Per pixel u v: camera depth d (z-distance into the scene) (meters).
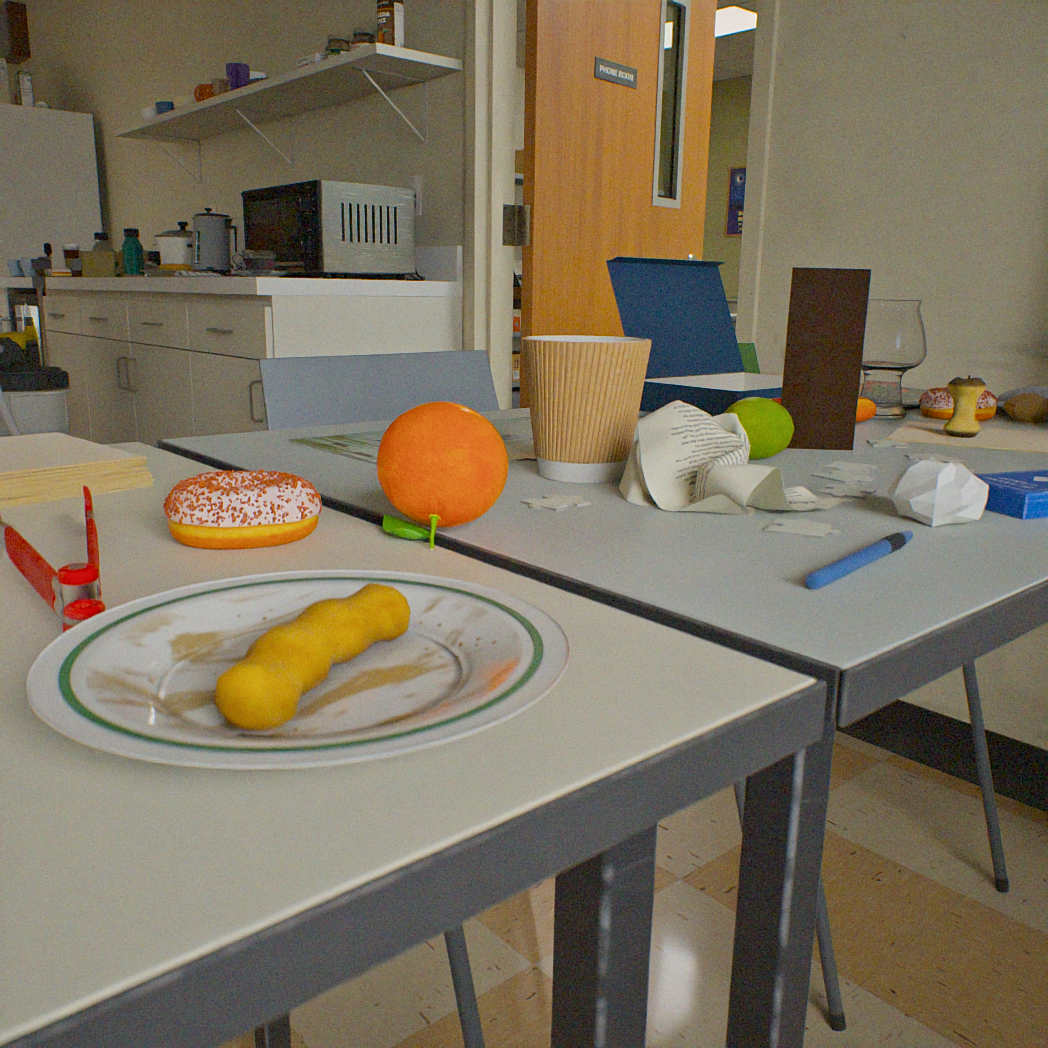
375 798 0.283
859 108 1.788
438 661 0.368
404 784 0.291
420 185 2.843
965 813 1.690
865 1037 1.176
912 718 1.879
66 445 0.754
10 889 0.238
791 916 0.486
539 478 0.770
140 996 0.206
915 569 0.530
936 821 1.663
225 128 3.658
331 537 0.578
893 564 0.539
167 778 0.292
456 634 0.387
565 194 2.797
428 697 0.335
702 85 3.211
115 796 0.282
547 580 0.519
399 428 0.557
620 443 0.751
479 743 0.318
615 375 0.726
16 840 0.258
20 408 2.987
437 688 0.343
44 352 3.750
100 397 3.445
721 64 8.147
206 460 0.850
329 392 1.131
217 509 0.533
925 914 1.412
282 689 0.305
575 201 2.835
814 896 0.499
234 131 3.698
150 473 0.720
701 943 1.341
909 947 1.340
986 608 0.468
